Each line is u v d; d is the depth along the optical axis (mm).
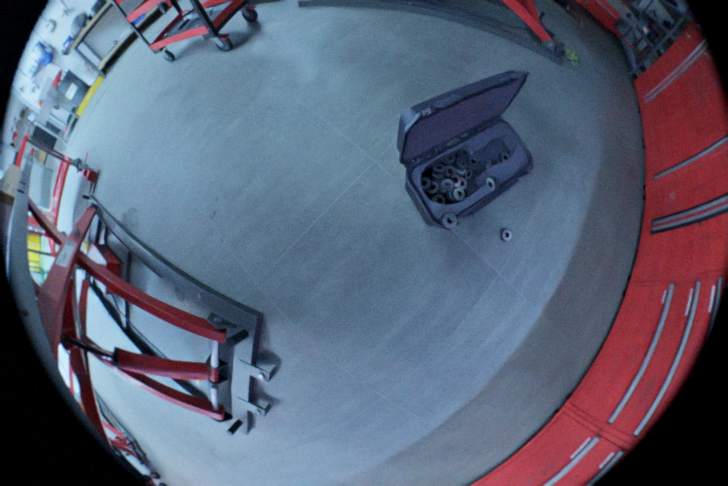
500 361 535
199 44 1034
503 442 383
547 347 527
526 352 533
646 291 361
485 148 689
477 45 932
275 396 511
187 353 534
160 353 480
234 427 367
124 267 594
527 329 562
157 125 843
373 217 693
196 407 350
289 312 610
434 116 451
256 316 560
